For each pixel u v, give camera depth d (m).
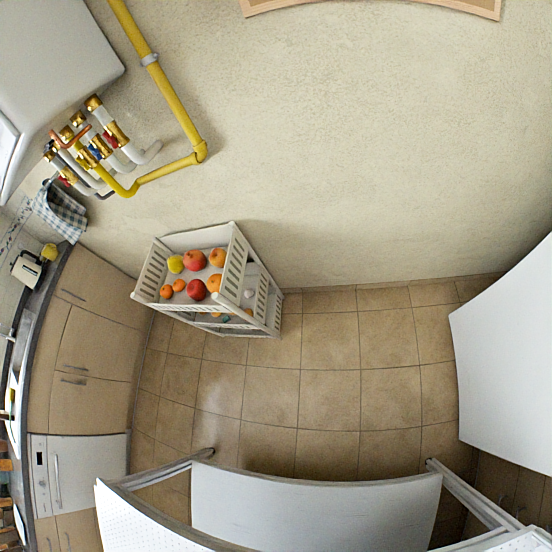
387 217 0.634
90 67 0.167
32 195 0.538
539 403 0.209
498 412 0.381
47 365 0.611
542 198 0.360
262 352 1.158
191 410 1.071
